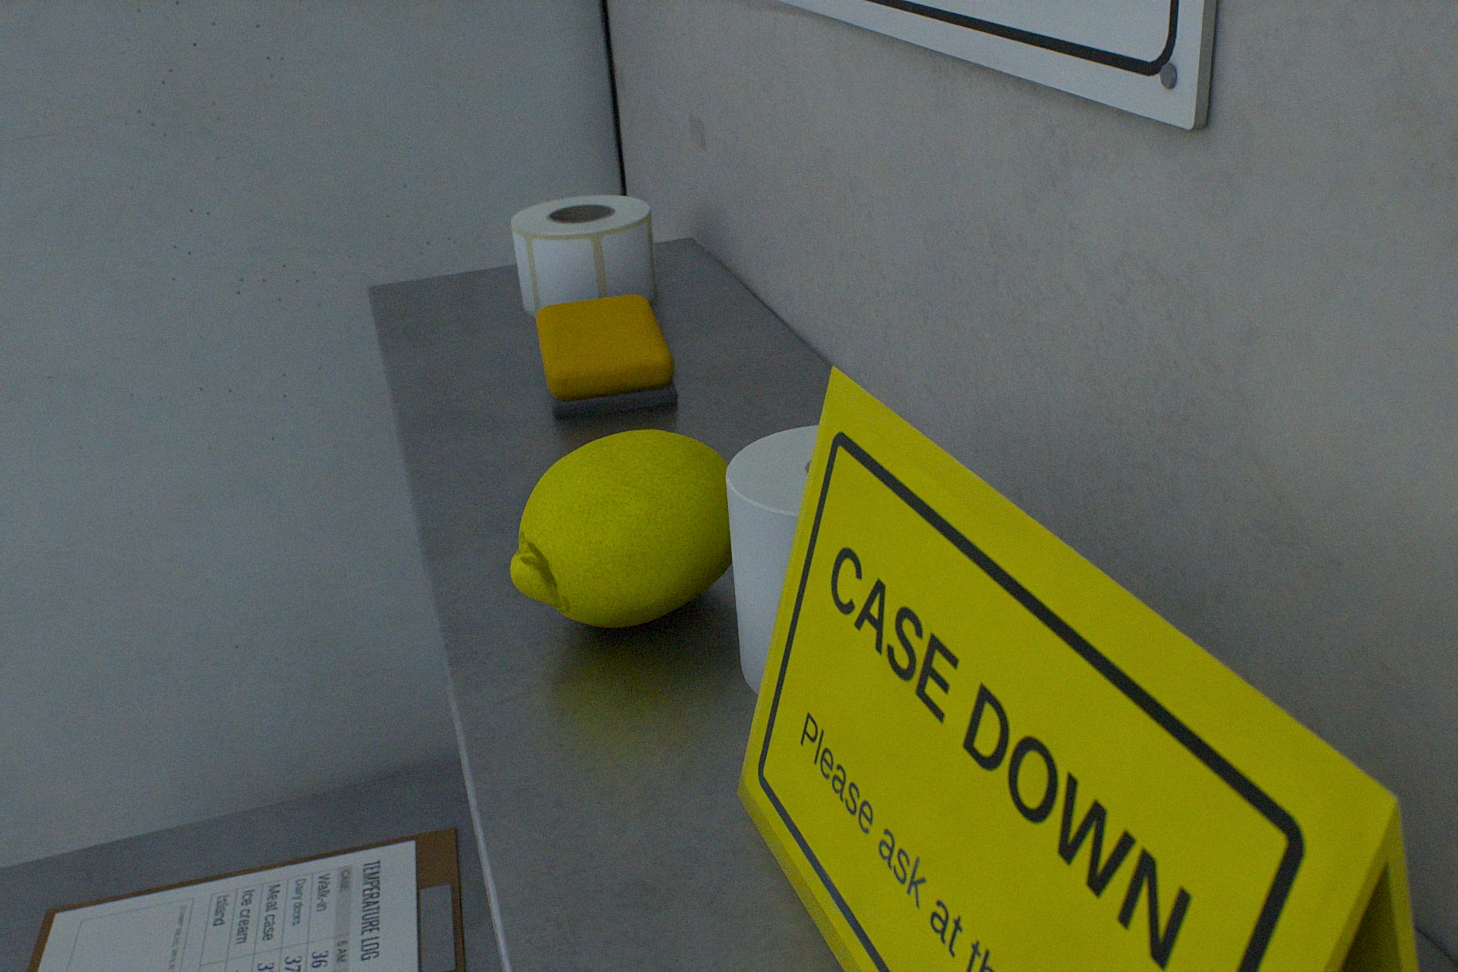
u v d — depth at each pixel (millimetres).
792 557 408
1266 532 412
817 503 393
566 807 439
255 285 1185
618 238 846
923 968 332
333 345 1226
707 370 773
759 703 426
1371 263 347
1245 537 422
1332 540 383
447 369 803
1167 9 399
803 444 485
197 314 1181
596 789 446
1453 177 316
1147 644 264
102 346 1169
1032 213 515
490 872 415
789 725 404
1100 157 461
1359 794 218
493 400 755
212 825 1147
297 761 1389
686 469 512
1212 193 405
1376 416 356
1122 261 460
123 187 1123
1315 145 359
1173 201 425
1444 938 370
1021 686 300
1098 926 273
